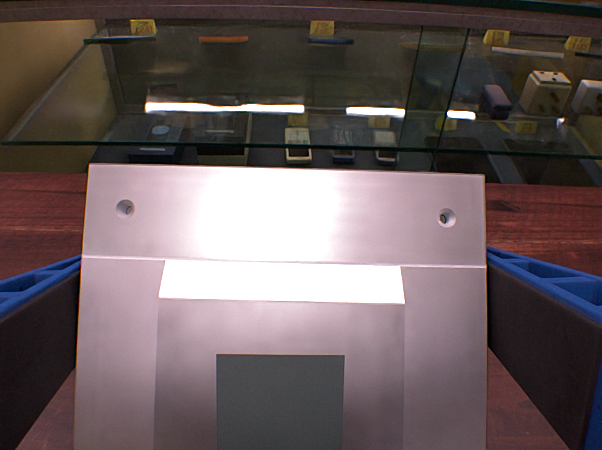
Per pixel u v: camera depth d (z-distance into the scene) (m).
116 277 0.091
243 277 0.090
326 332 0.087
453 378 0.090
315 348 0.086
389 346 0.087
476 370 0.091
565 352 0.067
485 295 0.093
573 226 0.297
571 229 0.295
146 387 0.089
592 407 0.062
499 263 0.092
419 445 0.089
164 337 0.086
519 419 0.201
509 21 0.388
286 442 0.084
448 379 0.090
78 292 0.092
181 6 0.381
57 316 0.083
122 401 0.088
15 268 0.258
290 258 0.093
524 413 0.203
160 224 0.093
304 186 0.094
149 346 0.090
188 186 0.094
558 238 0.289
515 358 0.083
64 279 0.088
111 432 0.087
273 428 0.084
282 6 0.382
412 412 0.089
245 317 0.087
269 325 0.087
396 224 0.094
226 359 0.085
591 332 0.061
